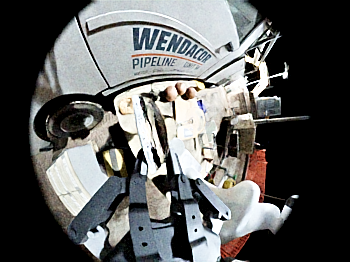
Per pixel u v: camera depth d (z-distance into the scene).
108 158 0.520
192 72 0.681
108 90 0.352
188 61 0.454
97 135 0.645
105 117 0.719
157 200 0.662
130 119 0.252
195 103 0.431
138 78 0.461
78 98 0.156
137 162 0.054
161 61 0.375
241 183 0.099
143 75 0.447
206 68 0.630
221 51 0.288
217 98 2.302
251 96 1.870
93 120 0.491
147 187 0.810
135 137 0.260
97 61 0.102
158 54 0.297
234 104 2.866
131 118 0.254
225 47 0.220
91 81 0.162
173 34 0.163
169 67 0.480
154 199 0.677
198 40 0.208
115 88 0.392
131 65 0.287
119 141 0.749
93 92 0.238
